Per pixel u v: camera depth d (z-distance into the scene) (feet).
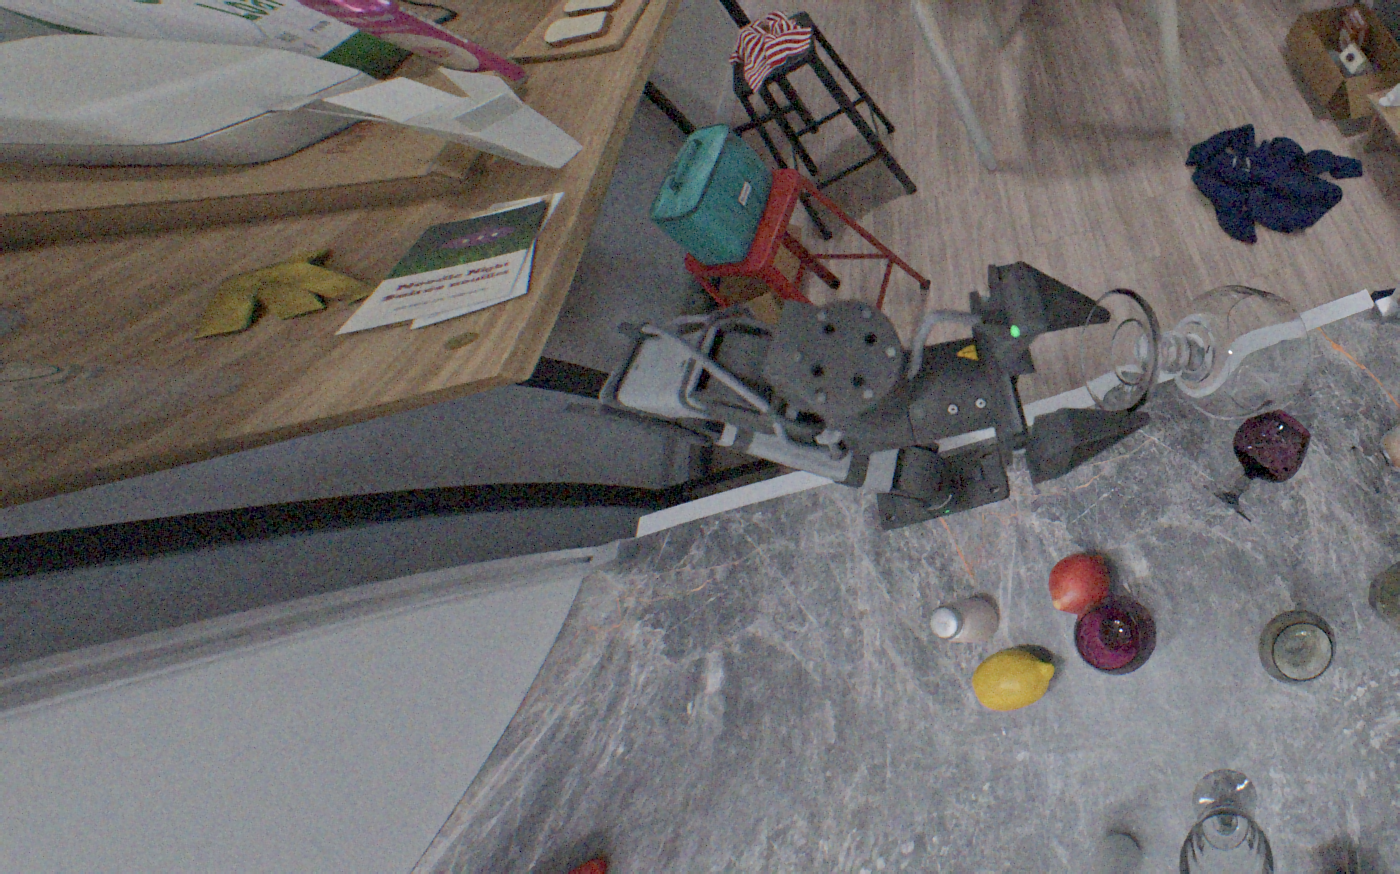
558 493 3.454
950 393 1.128
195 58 2.681
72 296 2.422
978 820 1.695
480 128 2.560
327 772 1.660
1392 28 7.381
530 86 3.271
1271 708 1.941
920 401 1.099
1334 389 2.617
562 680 1.918
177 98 2.567
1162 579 2.212
